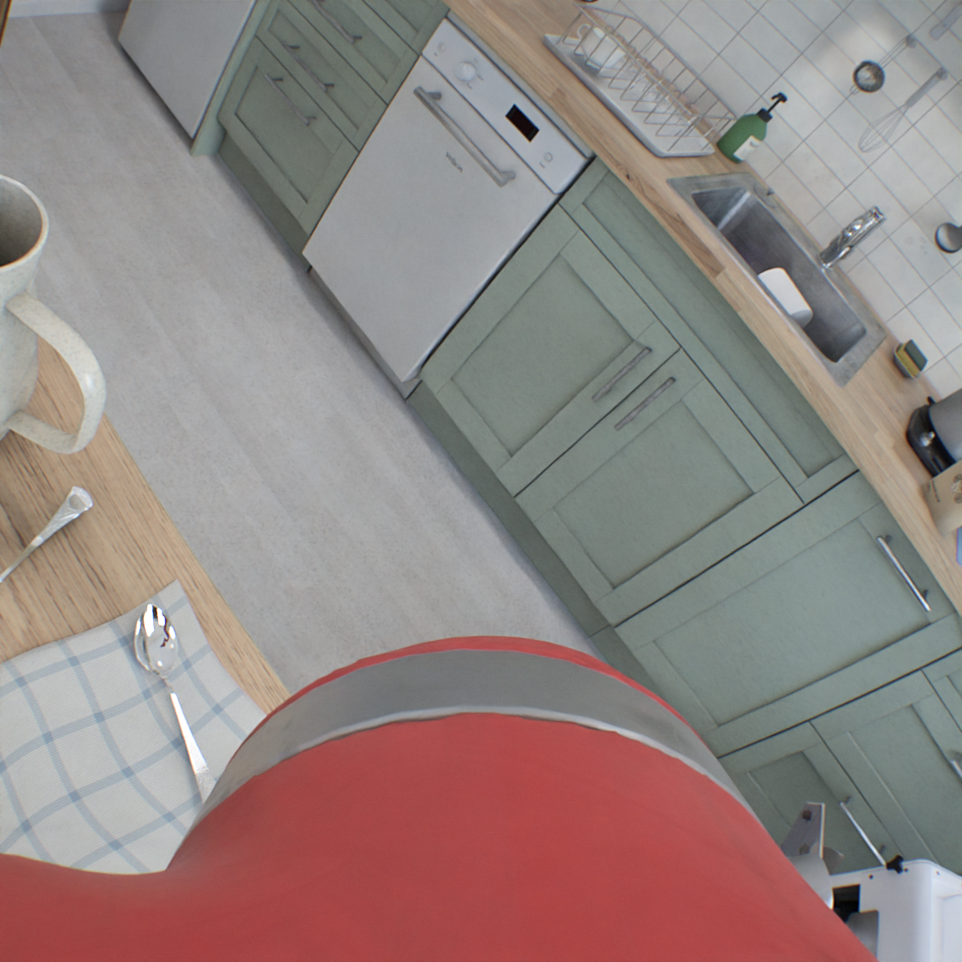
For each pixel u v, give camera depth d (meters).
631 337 1.545
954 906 1.207
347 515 1.796
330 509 1.780
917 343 1.714
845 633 1.472
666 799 0.064
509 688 0.084
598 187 1.478
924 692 1.389
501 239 1.631
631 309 1.523
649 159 1.432
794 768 1.649
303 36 1.778
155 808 0.451
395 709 0.080
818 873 0.090
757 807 1.739
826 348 1.692
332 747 0.074
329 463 1.846
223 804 0.075
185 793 0.467
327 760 0.072
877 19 1.486
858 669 1.469
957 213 1.548
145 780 0.458
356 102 1.756
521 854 0.052
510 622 1.881
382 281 1.874
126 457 0.571
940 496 1.288
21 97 1.913
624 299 1.525
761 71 1.705
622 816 0.058
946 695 1.360
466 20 1.454
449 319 1.791
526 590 1.961
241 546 1.611
